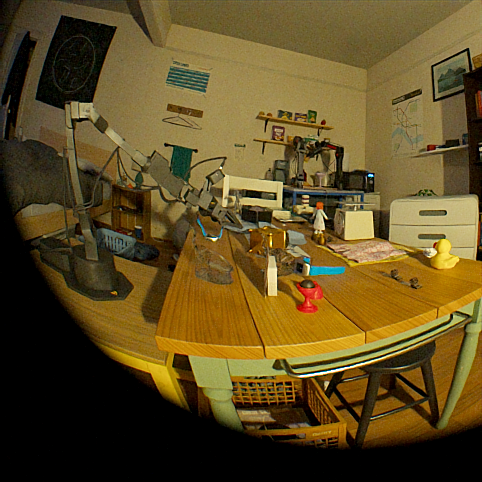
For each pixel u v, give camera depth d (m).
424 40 3.118
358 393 0.517
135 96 2.510
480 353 0.692
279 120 3.209
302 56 3.799
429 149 2.472
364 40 3.407
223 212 0.589
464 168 2.220
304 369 0.249
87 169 1.569
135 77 2.562
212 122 2.941
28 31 1.456
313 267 0.518
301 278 0.495
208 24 3.050
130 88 2.495
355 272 0.563
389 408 0.404
